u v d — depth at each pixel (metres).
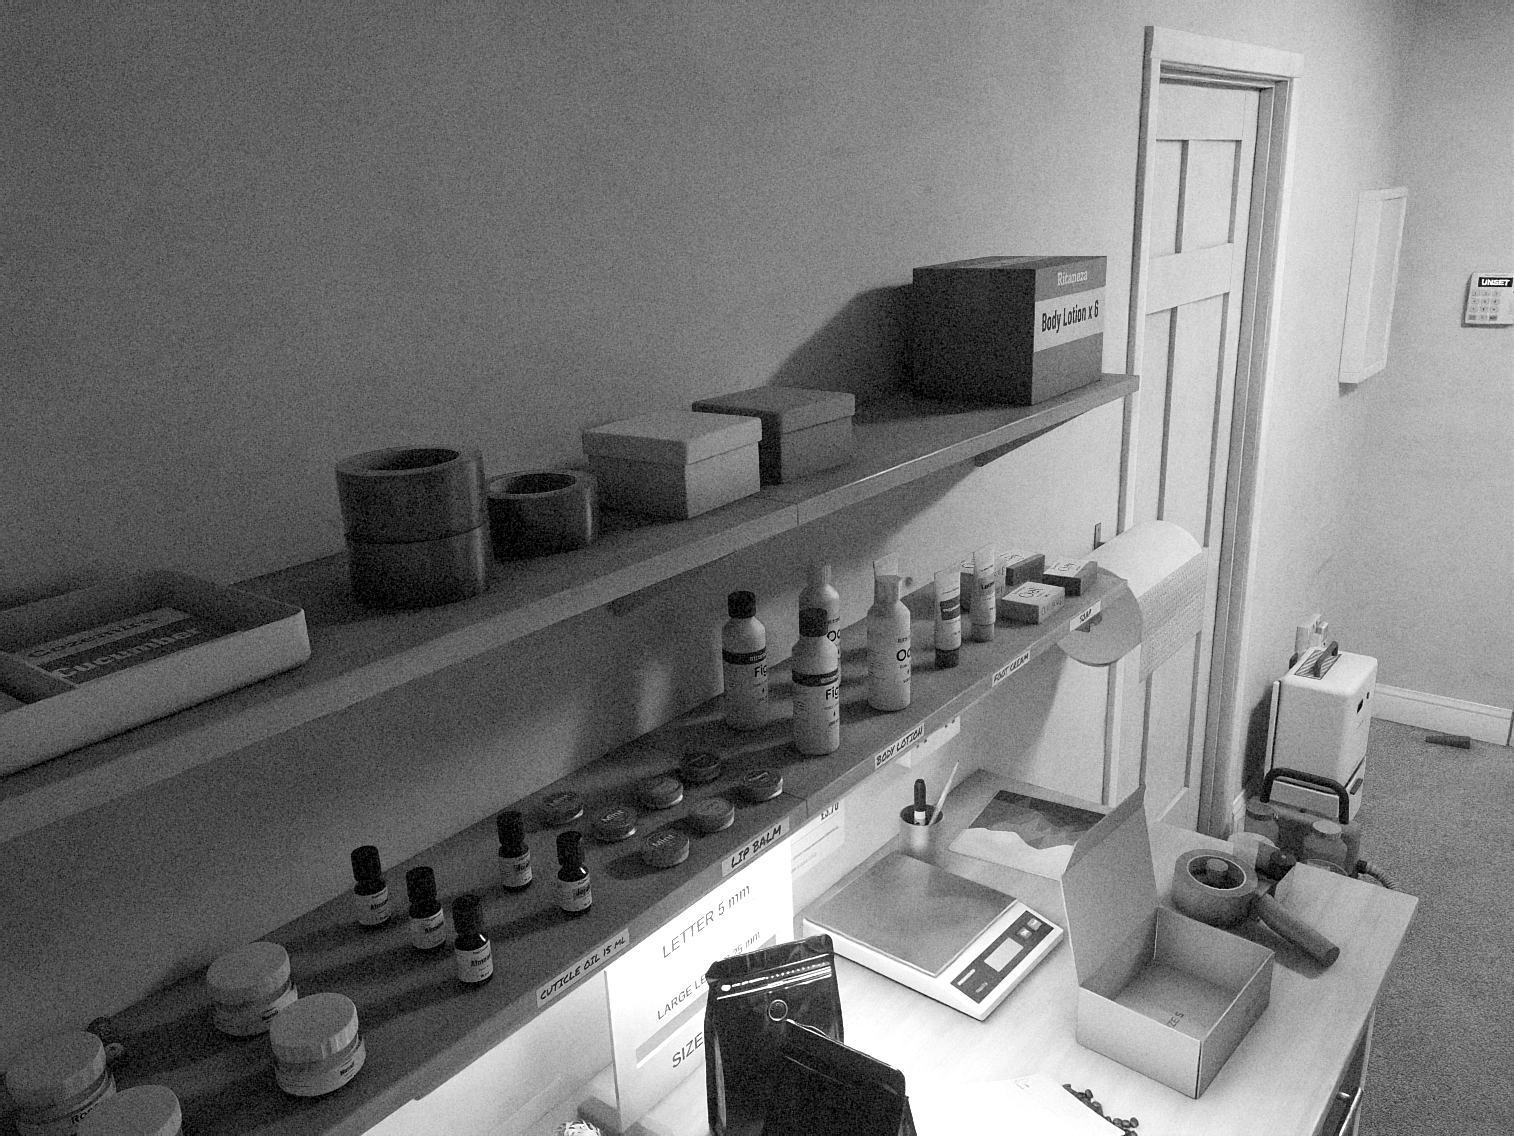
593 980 1.320
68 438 0.803
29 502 0.790
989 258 1.623
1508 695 3.821
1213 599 3.085
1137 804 1.432
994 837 1.789
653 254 1.206
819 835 1.640
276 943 0.970
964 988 1.420
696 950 1.297
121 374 0.823
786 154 1.345
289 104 0.884
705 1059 1.233
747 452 1.086
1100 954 1.373
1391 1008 2.684
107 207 0.798
